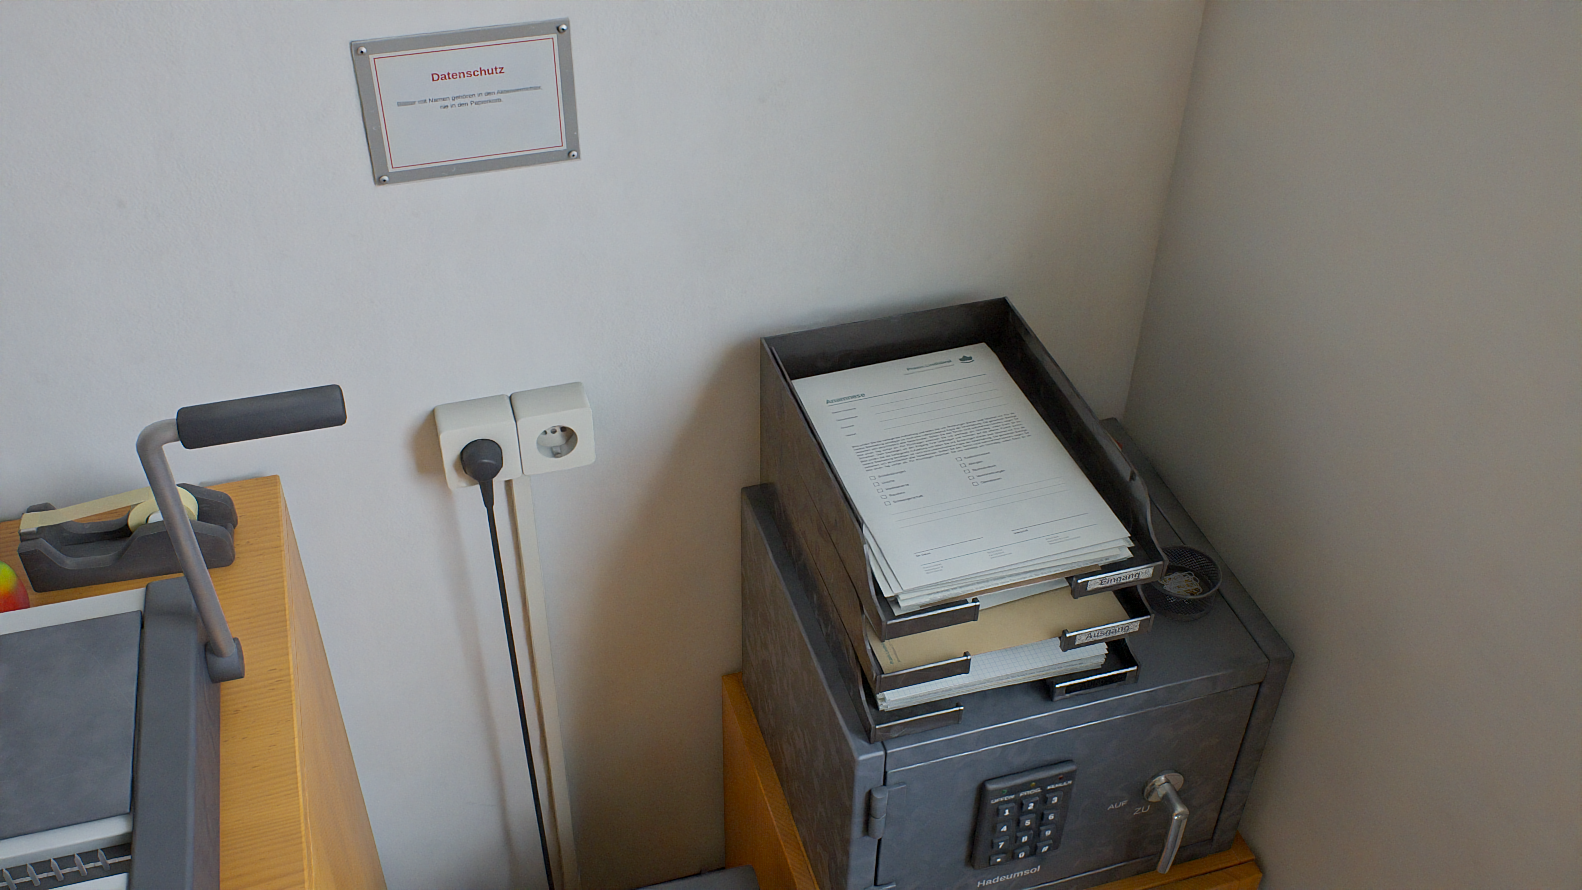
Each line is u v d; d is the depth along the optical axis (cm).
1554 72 101.5
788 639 147.3
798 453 137.9
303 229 128.2
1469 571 118.9
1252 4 133.6
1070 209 151.2
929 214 146.5
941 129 140.8
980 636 131.0
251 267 128.9
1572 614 108.8
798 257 145.0
